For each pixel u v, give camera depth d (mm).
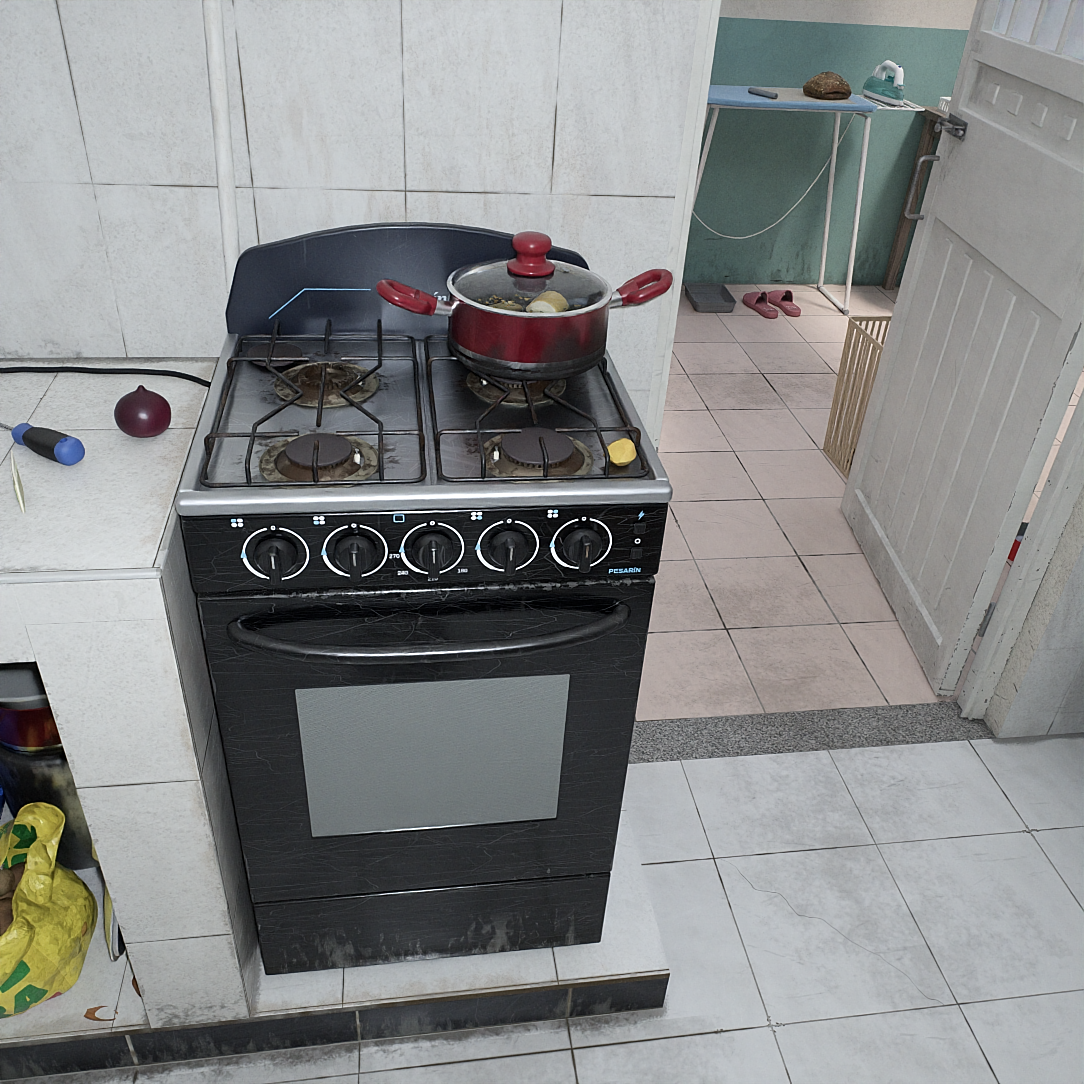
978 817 1978
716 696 2228
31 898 1449
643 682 2252
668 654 2340
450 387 1264
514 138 1302
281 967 1457
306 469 1050
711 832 1906
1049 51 1893
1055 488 1877
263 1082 1465
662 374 1612
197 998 1399
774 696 2240
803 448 3257
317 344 1351
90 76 1190
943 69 4172
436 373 1297
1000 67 2067
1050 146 1896
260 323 1332
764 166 4295
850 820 1952
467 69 1247
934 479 2349
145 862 1222
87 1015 1431
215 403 1162
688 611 2484
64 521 1047
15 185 1246
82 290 1332
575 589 1128
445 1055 1515
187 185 1276
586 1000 1555
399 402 1220
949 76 4193
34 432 1144
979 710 2200
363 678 1157
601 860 1421
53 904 1466
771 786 2013
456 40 1226
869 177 4393
